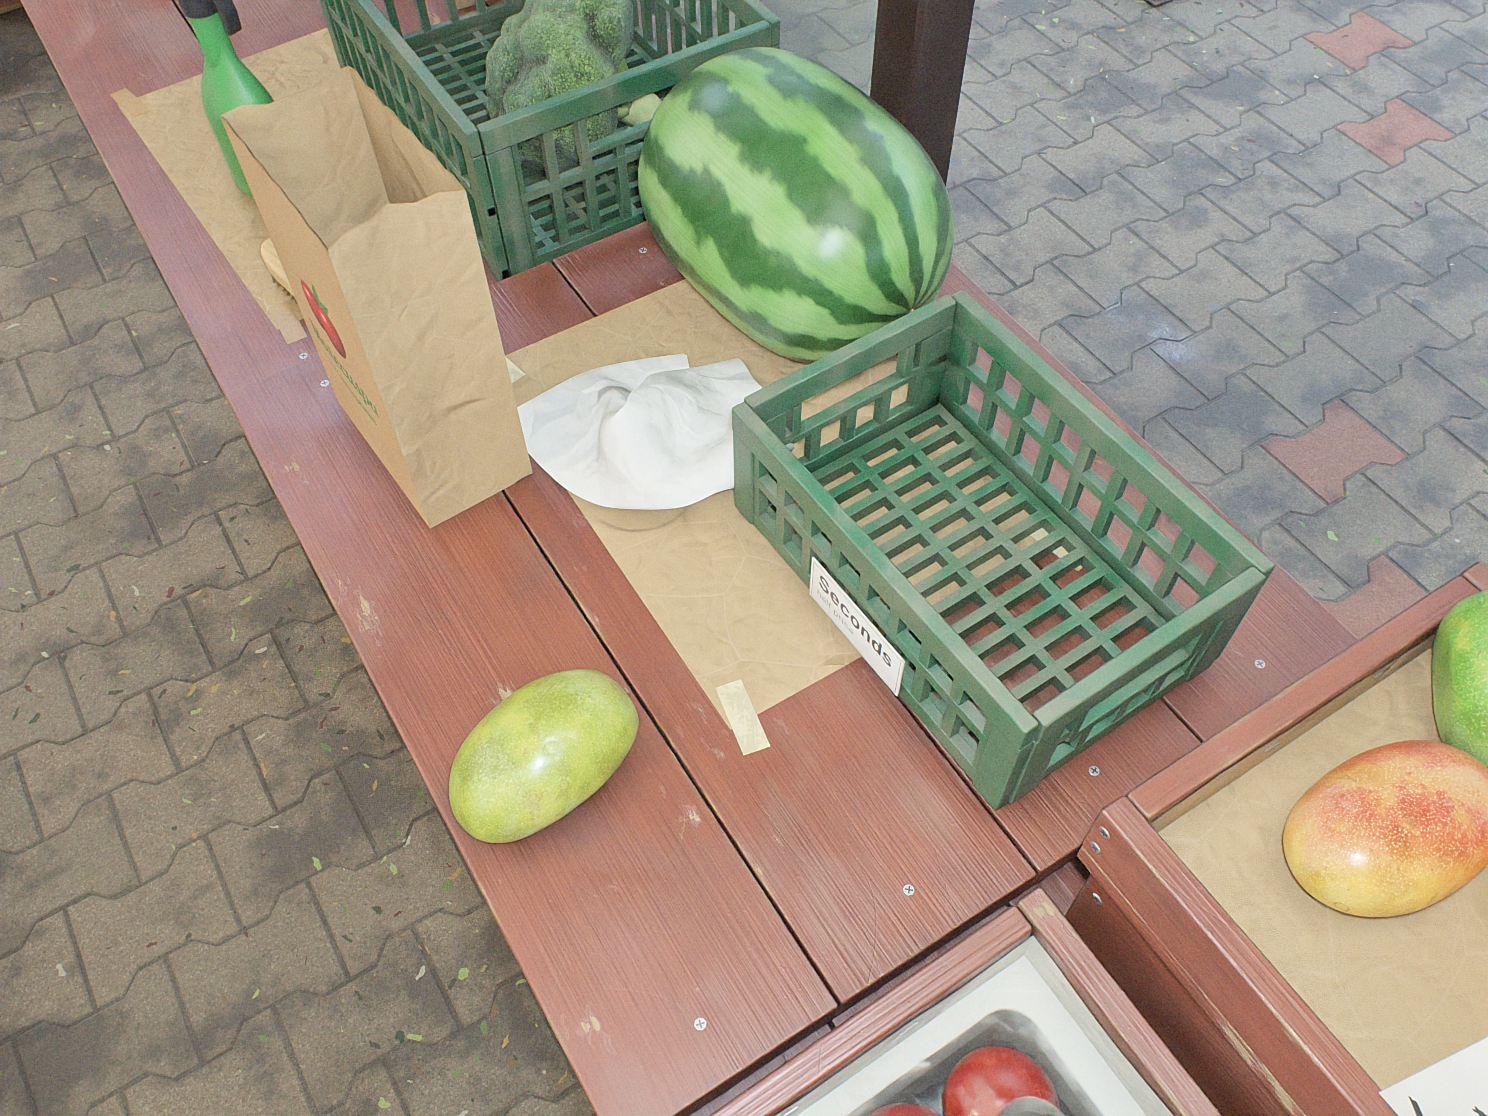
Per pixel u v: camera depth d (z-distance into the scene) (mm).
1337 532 2022
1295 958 651
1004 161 2585
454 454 894
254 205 1200
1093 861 684
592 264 1087
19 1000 1608
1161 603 849
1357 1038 627
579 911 751
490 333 823
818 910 750
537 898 756
